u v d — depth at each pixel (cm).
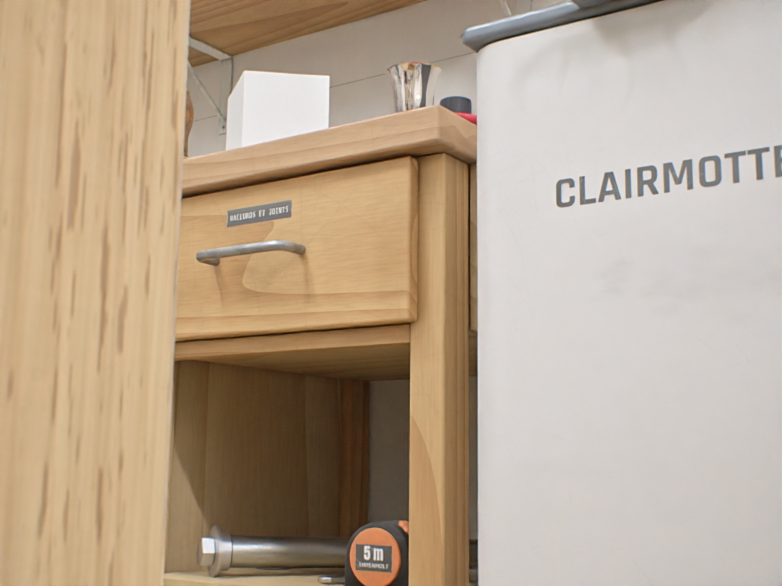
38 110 14.3
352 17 155.7
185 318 107.1
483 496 75.9
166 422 15.8
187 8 16.9
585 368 72.3
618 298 71.6
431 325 91.9
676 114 71.2
